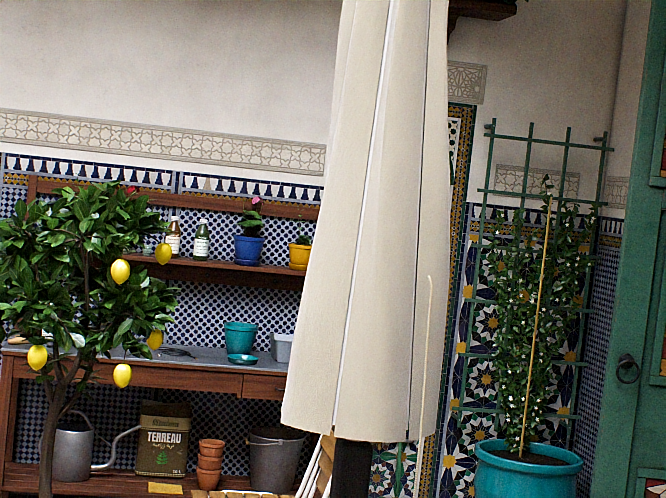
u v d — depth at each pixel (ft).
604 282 19.259
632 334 13.912
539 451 19.283
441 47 7.207
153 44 18.190
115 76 18.128
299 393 7.186
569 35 19.365
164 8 18.173
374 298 7.004
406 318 7.127
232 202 18.539
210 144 18.464
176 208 18.454
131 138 18.240
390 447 19.403
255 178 18.644
